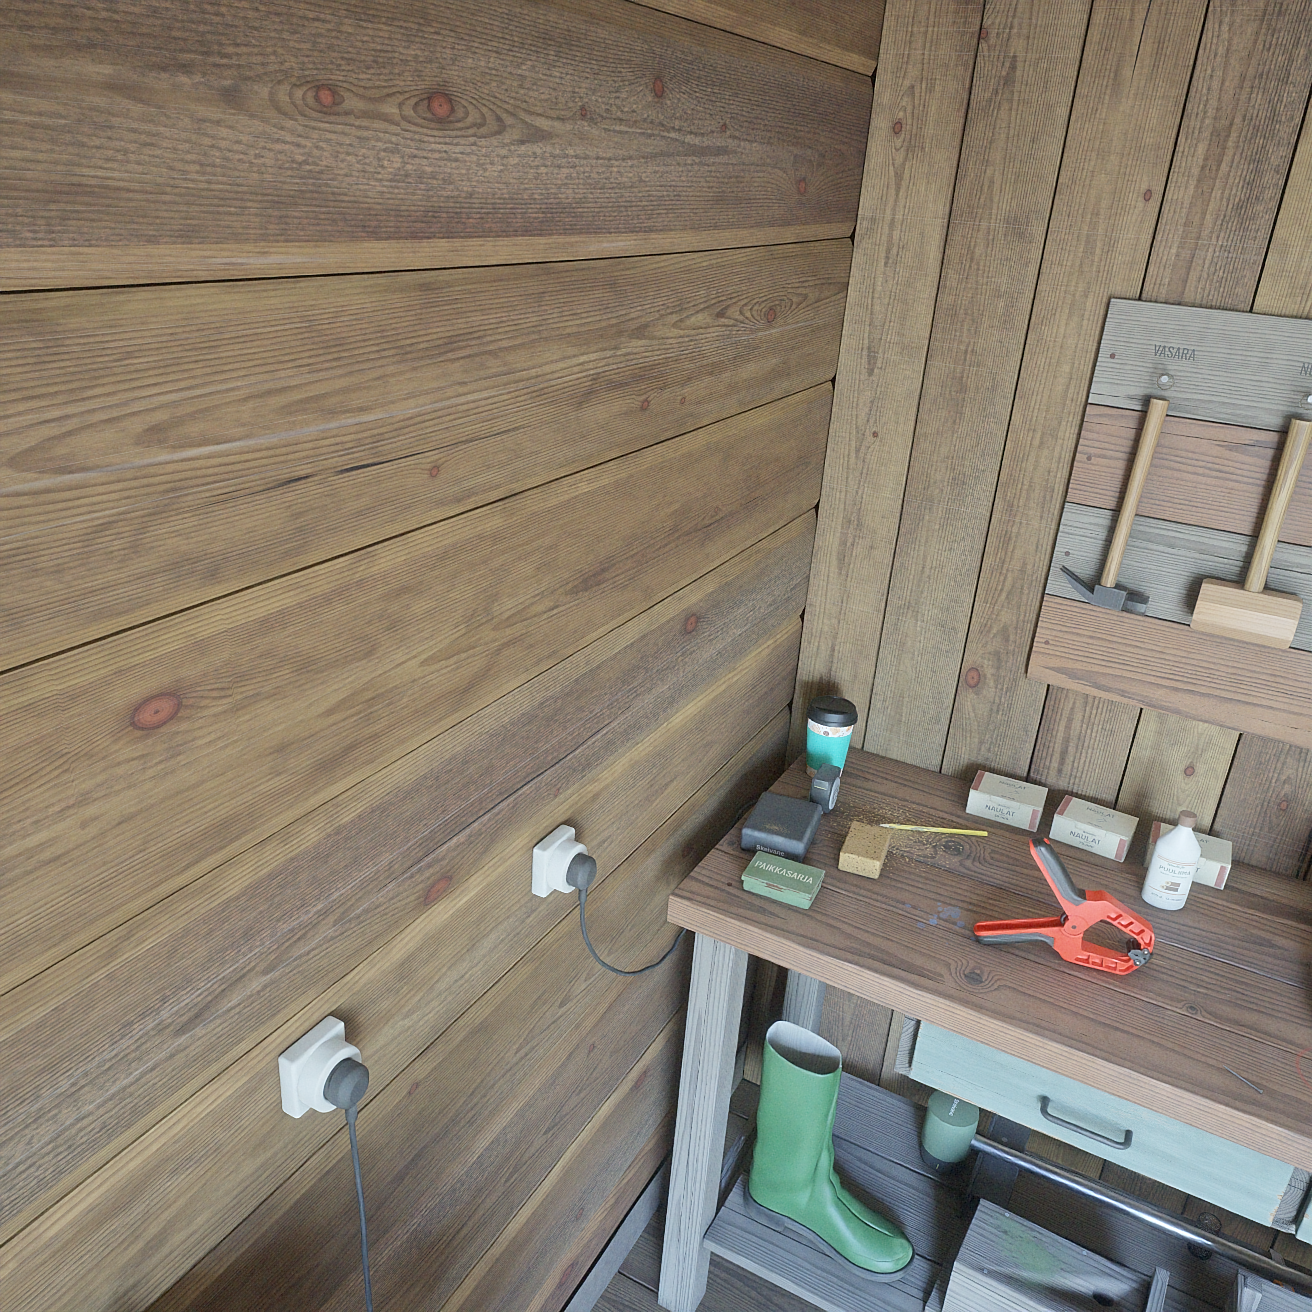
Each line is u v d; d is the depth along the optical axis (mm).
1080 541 1757
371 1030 1142
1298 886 1762
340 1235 1186
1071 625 1807
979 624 1902
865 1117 2175
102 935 817
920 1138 2136
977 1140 2028
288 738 922
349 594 944
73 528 703
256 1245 1059
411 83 861
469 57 910
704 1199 1861
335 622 937
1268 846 1793
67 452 686
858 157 1729
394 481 961
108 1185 873
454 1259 1449
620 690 1455
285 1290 1121
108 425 706
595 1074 1722
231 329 771
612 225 1161
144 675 778
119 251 684
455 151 923
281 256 797
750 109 1370
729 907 1608
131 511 737
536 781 1317
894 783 1975
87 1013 810
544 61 996
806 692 2106
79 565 713
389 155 859
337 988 1084
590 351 1186
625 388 1272
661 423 1371
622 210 1171
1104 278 1640
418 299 930
